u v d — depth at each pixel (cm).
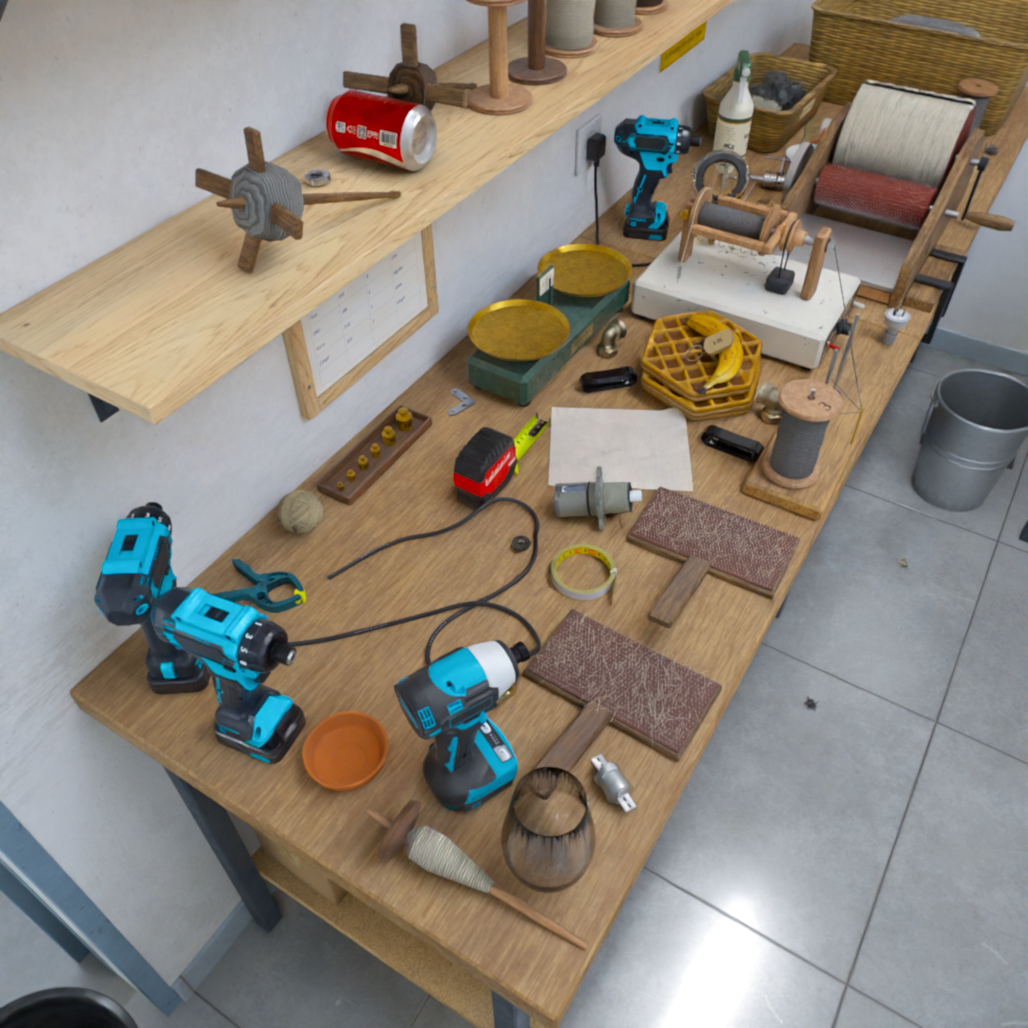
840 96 213.1
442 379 143.2
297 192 80.3
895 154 163.9
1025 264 252.5
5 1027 130.0
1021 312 261.3
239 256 85.3
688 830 174.2
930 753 185.1
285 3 93.3
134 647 107.8
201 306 79.5
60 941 150.3
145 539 91.4
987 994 153.7
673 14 130.8
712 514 120.3
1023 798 178.1
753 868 169.0
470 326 137.4
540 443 132.4
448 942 84.2
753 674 198.7
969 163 165.5
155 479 103.1
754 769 183.0
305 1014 152.6
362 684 103.9
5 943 161.0
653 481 126.5
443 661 82.5
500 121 105.8
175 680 101.8
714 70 202.6
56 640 99.5
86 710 104.8
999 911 163.2
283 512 116.9
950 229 174.1
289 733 96.9
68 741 107.1
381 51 108.3
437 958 139.7
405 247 125.4
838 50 206.4
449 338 147.4
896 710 192.1
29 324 77.9
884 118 163.6
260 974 157.0
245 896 150.7
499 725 100.1
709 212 143.9
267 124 97.4
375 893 87.4
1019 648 202.8
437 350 145.6
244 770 96.6
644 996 154.0
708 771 182.8
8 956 159.5
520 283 161.5
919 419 257.7
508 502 124.1
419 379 143.2
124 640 108.7
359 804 93.8
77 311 79.2
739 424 134.9
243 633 83.5
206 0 85.3
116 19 78.4
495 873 88.7
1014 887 166.1
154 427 100.0
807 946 159.4
